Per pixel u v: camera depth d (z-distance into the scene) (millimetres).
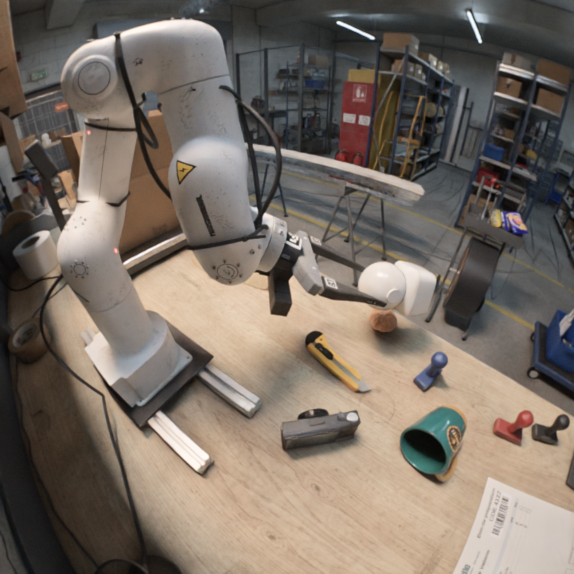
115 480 301
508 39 2840
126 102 187
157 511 278
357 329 552
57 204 546
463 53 4021
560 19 1177
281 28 4494
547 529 199
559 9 1093
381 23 4263
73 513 243
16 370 412
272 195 281
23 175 1042
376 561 233
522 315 1772
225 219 248
